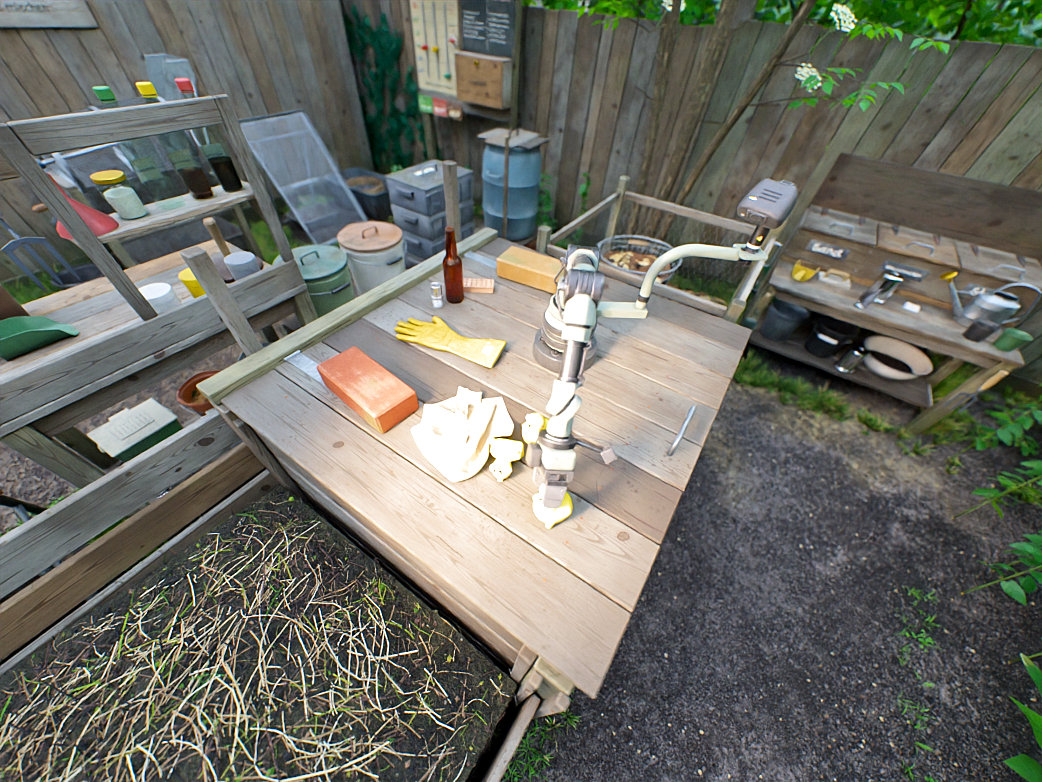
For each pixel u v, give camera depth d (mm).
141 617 839
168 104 932
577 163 3118
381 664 804
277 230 1272
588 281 618
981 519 1872
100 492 824
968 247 2064
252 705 708
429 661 830
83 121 837
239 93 3021
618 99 2698
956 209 2058
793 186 713
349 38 3553
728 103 2385
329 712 707
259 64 3040
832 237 2124
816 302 2086
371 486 773
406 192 2028
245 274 1306
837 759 1248
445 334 1075
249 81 3038
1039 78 1743
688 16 2371
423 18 2887
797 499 1894
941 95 1922
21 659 847
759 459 2046
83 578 876
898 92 1992
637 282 1485
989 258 1984
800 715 1318
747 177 2555
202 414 1706
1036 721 1160
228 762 659
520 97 3053
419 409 915
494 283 1312
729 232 2808
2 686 753
